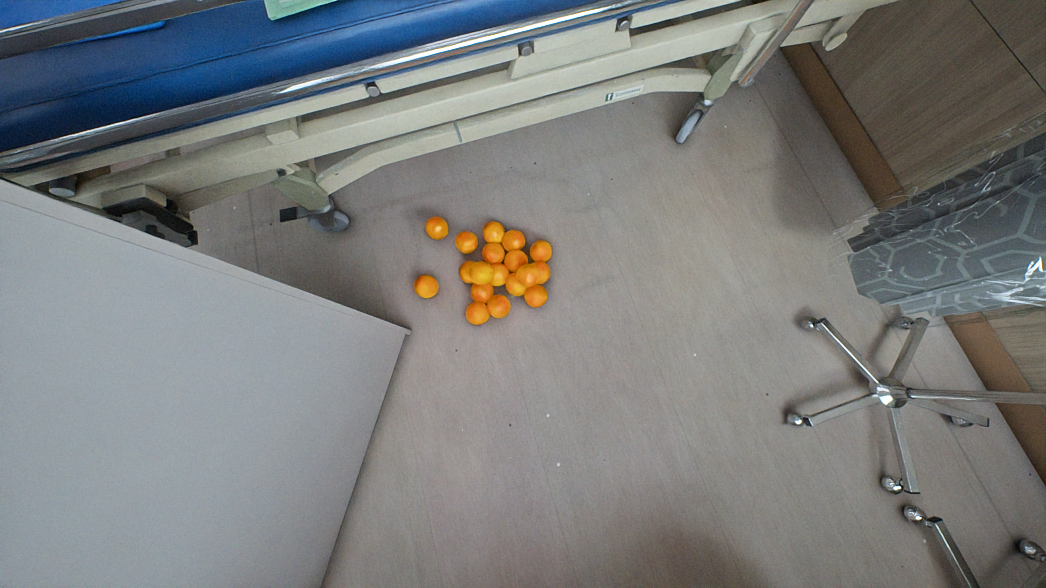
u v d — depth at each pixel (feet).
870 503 3.385
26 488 1.104
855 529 3.333
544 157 4.356
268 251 4.096
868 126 3.978
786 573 3.253
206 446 1.693
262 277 1.783
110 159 2.157
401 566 3.305
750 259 4.001
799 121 4.438
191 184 2.516
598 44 2.470
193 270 1.445
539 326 3.843
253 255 4.086
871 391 3.417
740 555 3.293
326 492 2.873
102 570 1.371
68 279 1.087
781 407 3.608
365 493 3.460
